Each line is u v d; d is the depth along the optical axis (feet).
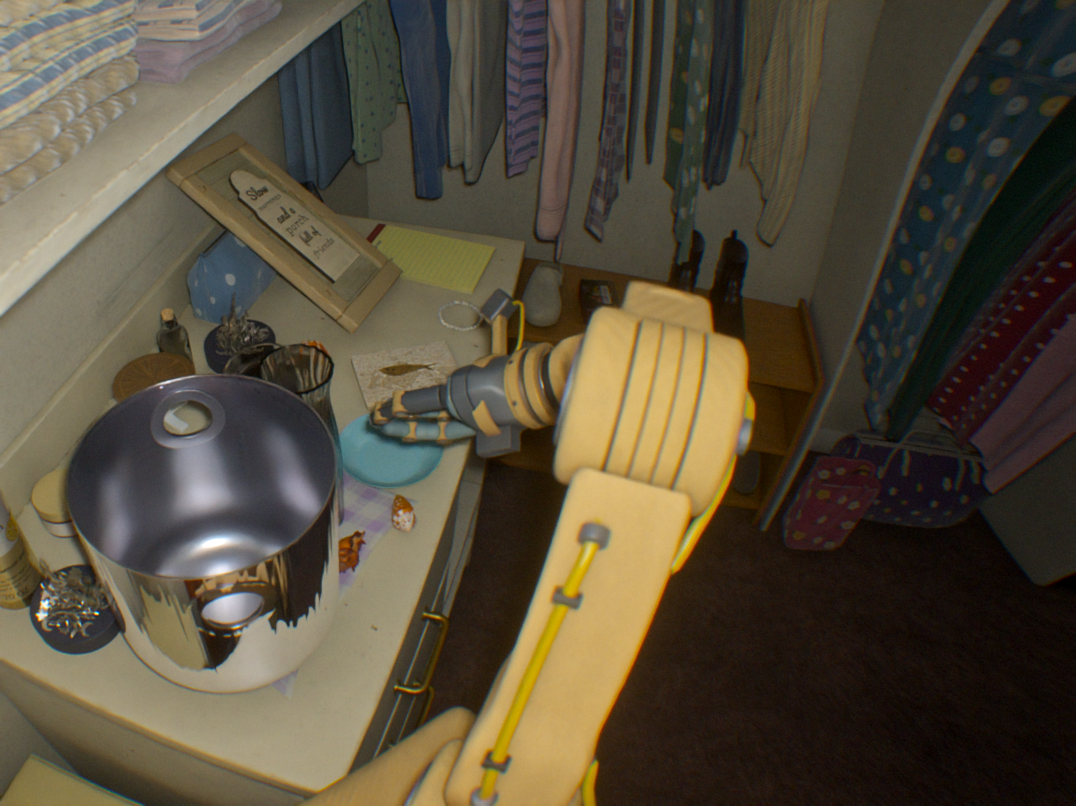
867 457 4.584
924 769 3.285
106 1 1.512
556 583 0.853
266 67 2.044
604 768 3.810
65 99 1.494
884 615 4.033
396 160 5.975
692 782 3.519
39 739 3.020
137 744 2.284
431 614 2.609
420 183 4.213
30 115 1.412
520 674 0.867
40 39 1.398
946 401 3.267
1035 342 2.755
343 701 1.966
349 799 1.504
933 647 3.791
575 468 0.860
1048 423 2.948
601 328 0.860
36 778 2.603
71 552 2.514
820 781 3.309
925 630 3.886
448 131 4.102
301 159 4.403
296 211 3.498
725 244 4.843
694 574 4.879
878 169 3.443
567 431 0.847
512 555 5.405
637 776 3.684
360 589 2.278
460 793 0.883
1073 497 3.898
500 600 5.100
